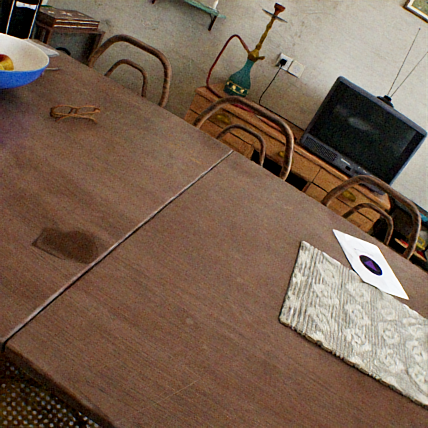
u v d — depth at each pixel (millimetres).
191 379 443
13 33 1975
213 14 2198
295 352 561
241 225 795
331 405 501
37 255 485
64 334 413
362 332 680
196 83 2590
